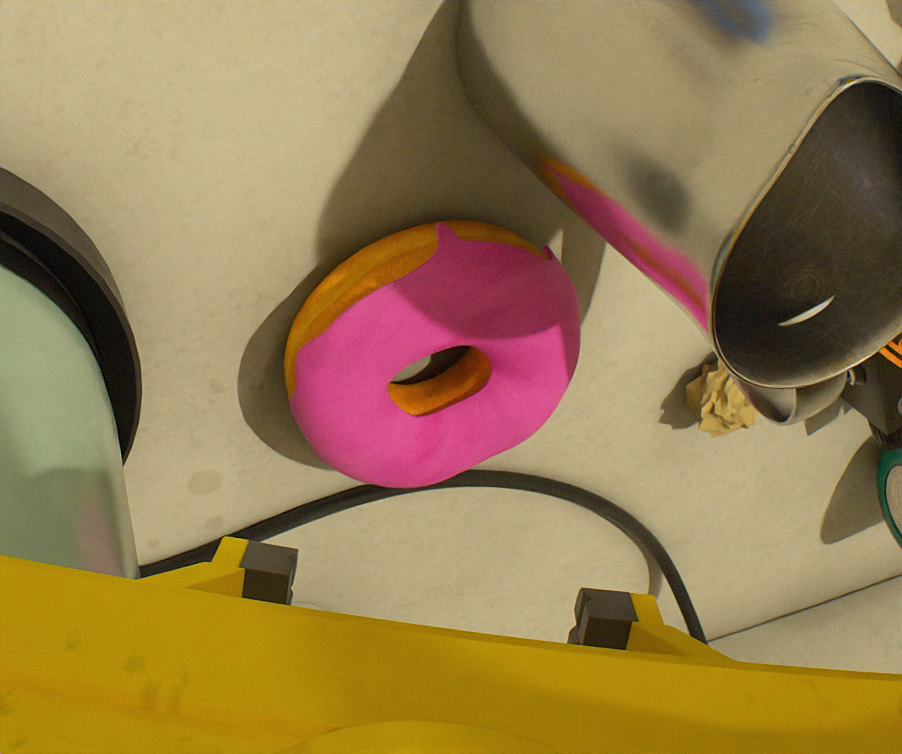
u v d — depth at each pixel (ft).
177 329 1.400
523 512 1.772
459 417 1.444
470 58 1.246
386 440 1.427
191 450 1.516
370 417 1.386
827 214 1.173
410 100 1.306
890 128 1.090
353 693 0.572
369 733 0.462
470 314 1.333
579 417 1.683
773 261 1.186
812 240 1.173
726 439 1.816
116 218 1.292
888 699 0.590
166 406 1.463
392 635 0.633
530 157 1.201
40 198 1.225
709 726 0.561
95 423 1.128
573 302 1.402
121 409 1.356
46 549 0.939
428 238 1.355
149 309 1.373
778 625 2.191
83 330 1.234
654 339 1.634
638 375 1.667
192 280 1.366
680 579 1.936
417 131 1.332
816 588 2.194
